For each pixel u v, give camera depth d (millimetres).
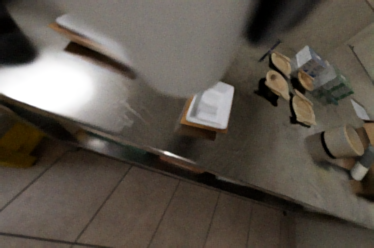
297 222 1093
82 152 726
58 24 228
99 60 263
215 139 310
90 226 630
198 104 305
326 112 691
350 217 419
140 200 753
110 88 251
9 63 200
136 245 673
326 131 564
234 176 293
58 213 603
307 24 1723
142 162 672
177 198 840
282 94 493
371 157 469
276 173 353
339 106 830
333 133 527
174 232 763
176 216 799
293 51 870
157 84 52
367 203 500
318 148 505
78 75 235
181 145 267
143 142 238
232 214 954
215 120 311
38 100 197
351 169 535
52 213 595
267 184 325
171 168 722
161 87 55
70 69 233
